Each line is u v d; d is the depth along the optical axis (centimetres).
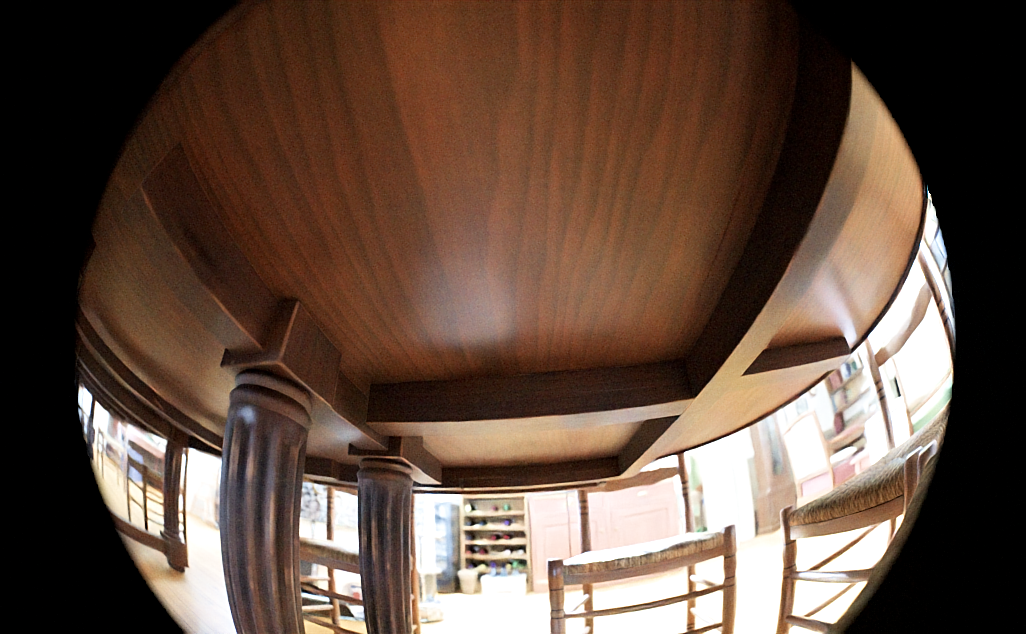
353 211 23.9
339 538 130.7
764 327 28.5
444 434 49.1
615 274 31.6
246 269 25.7
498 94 17.1
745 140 18.1
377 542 49.8
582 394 45.1
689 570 80.0
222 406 60.7
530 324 38.0
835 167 12.1
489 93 17.0
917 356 68.3
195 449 94.9
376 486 54.7
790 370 44.1
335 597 59.7
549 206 25.0
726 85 14.5
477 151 20.7
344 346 40.1
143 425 97.8
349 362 43.5
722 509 326.9
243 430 25.6
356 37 12.0
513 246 28.4
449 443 74.8
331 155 19.3
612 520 258.9
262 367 28.7
